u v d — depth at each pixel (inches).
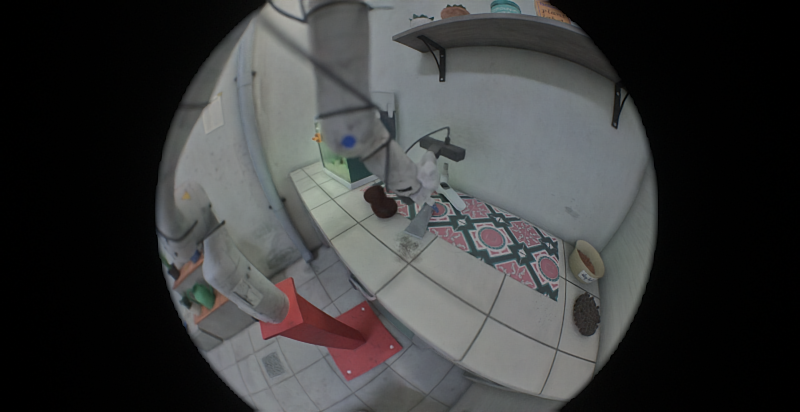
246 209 24.96
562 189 11.41
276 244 35.71
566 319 5.31
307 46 16.71
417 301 9.43
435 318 8.31
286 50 13.61
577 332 3.73
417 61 15.57
